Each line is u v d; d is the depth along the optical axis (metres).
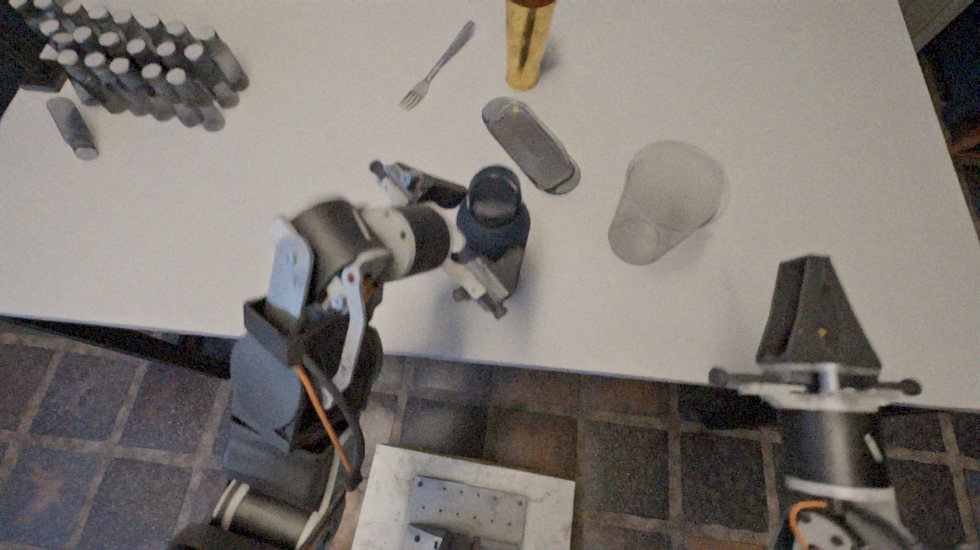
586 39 0.789
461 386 1.333
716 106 0.738
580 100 0.739
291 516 0.327
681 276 0.627
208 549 0.284
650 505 1.223
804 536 0.289
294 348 0.254
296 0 0.817
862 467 0.276
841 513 0.285
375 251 0.279
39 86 0.724
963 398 0.570
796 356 0.298
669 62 0.771
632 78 0.758
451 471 0.818
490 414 1.307
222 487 0.331
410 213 0.334
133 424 1.286
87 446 1.265
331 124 0.717
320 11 0.808
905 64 0.775
